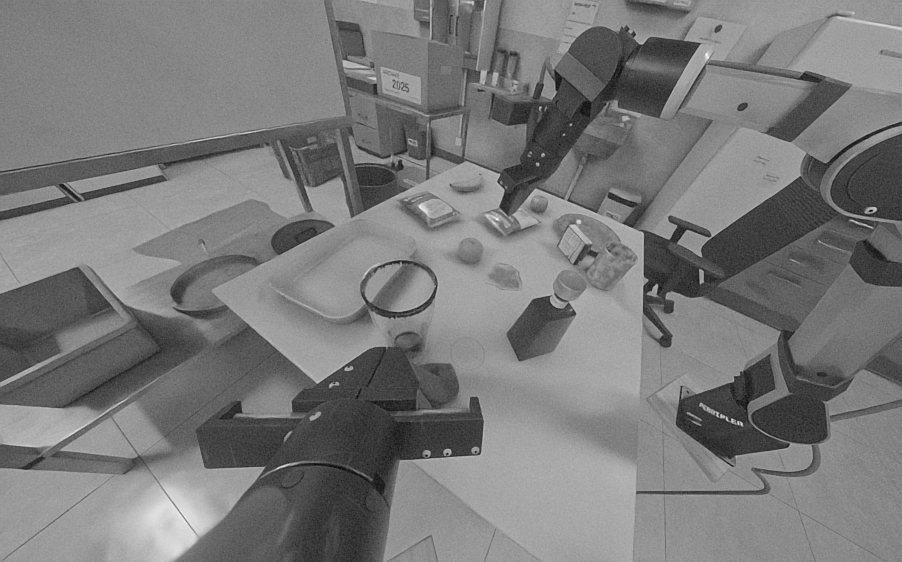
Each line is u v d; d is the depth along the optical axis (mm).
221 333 818
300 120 703
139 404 845
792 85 170
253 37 538
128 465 722
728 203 1392
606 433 355
